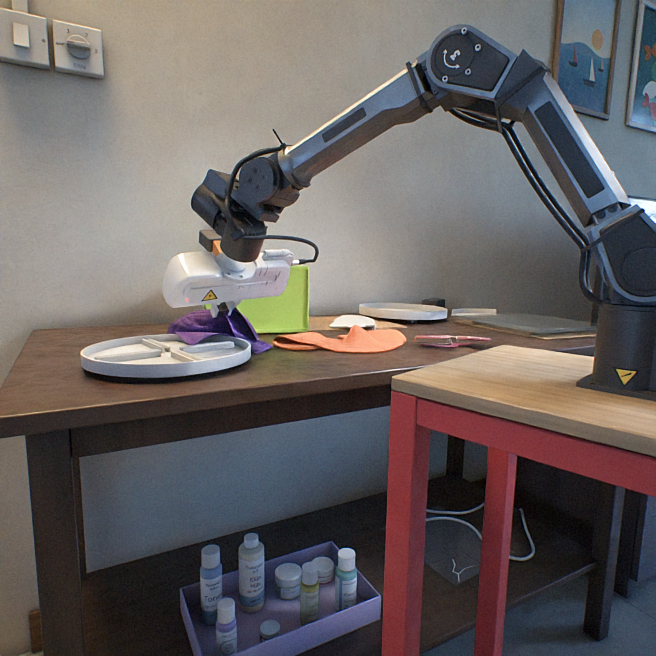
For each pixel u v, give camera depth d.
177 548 1.113
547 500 1.448
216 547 0.882
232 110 1.105
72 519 0.511
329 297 1.300
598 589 1.097
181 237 1.089
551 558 1.098
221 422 0.590
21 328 0.962
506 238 1.602
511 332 1.004
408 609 0.534
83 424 0.476
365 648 0.836
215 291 0.712
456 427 0.466
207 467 1.196
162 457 1.138
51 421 0.461
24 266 0.950
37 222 0.950
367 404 0.696
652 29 1.819
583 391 0.466
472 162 1.483
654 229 0.426
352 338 0.818
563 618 1.177
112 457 1.082
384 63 1.283
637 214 0.428
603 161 0.457
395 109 0.533
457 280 1.520
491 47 0.464
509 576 1.033
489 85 0.469
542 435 0.407
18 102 0.909
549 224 1.698
